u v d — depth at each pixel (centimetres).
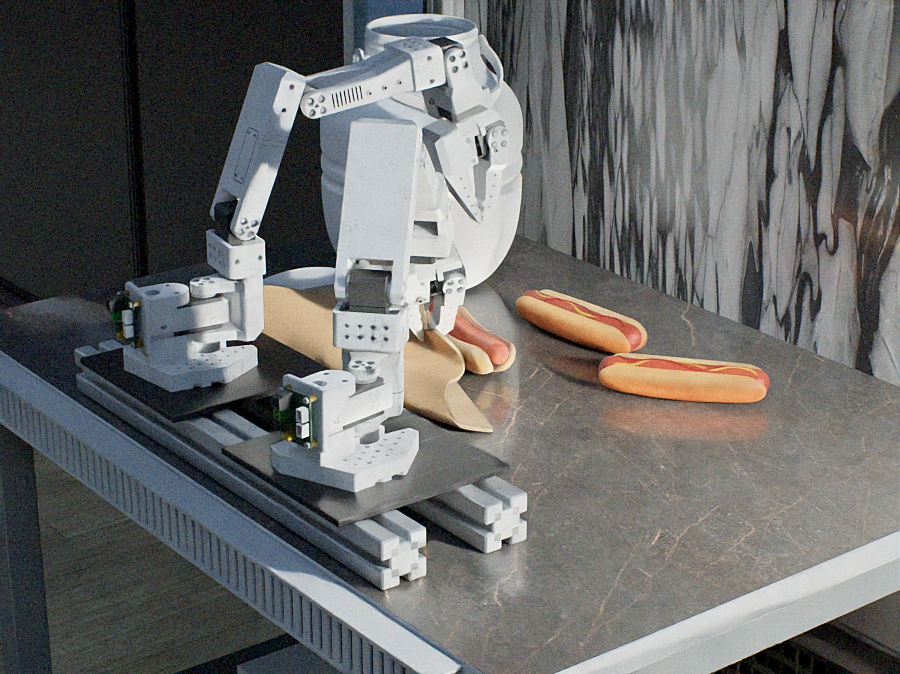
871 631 197.2
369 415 149.5
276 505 151.8
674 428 168.9
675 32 189.9
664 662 140.1
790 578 144.5
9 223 364.1
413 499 146.3
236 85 288.3
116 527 304.8
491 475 150.5
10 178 359.3
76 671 265.2
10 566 199.1
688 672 142.1
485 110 174.0
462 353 178.1
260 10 278.5
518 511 148.2
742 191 187.6
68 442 170.0
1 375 180.4
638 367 173.5
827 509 154.5
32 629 203.0
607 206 203.8
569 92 204.5
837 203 178.3
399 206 150.5
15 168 356.5
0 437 193.9
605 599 141.2
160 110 308.3
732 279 191.5
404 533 142.6
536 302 189.0
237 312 168.3
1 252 370.1
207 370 164.9
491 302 197.2
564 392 176.1
